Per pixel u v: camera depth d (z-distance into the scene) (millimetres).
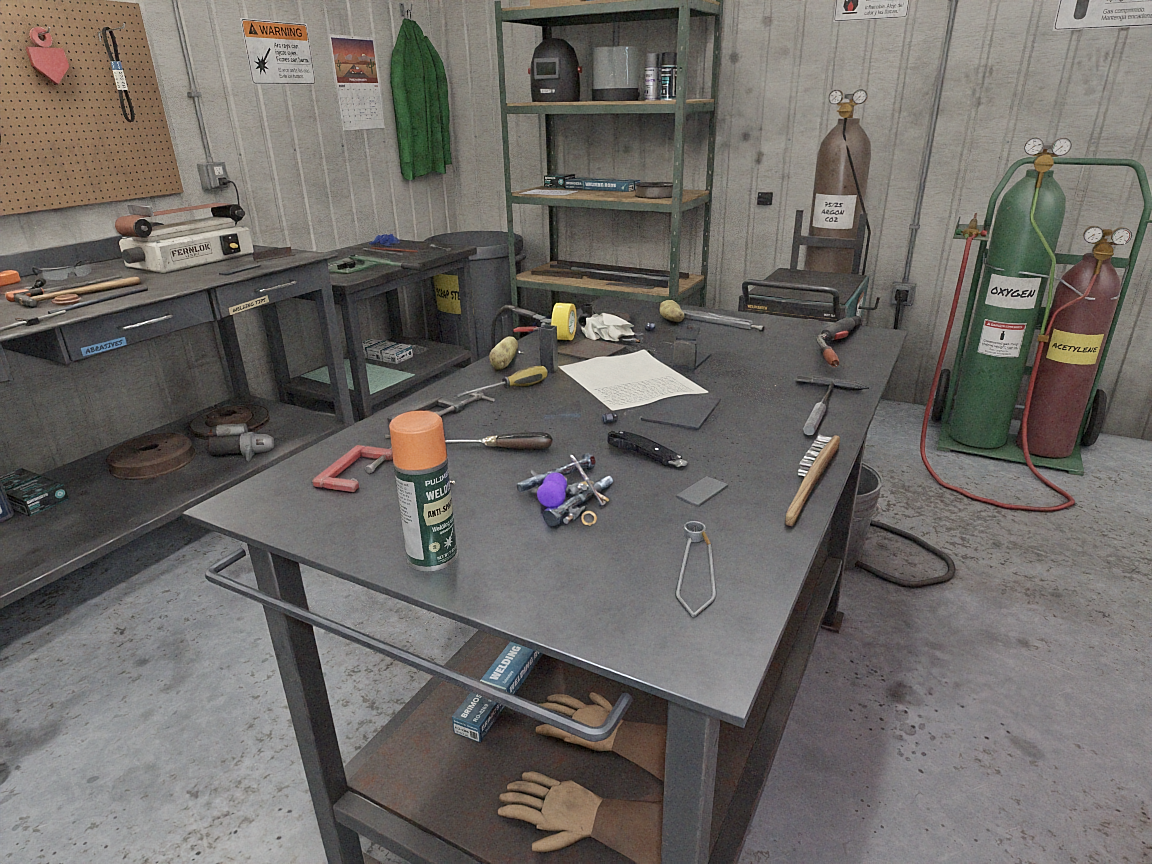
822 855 1490
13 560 2121
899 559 2424
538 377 1501
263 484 1142
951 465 3021
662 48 3541
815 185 3217
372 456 1213
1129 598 2219
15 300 2116
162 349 2988
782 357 1645
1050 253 2681
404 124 3826
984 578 2322
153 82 2736
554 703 1505
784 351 1682
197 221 2636
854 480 1916
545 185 3906
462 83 4127
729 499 1075
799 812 1580
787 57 3299
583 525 1017
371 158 3795
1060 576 2325
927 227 3294
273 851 1519
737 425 1313
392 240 3752
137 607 2262
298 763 1719
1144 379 3123
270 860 1501
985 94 3006
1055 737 1750
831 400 1412
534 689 1582
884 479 2923
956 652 2020
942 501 2759
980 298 2943
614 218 4011
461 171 4355
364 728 1812
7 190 2393
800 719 1814
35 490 2380
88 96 2551
